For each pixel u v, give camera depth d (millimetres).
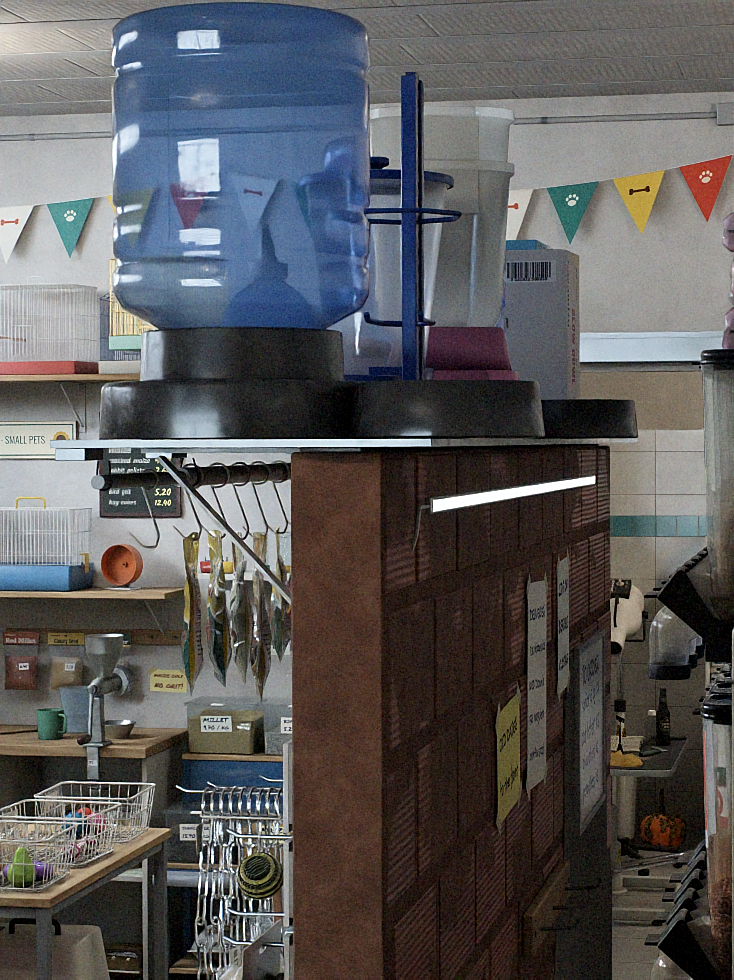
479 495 2798
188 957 7446
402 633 2354
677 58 6742
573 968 3820
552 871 3565
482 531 2868
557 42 6479
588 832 4043
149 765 7383
